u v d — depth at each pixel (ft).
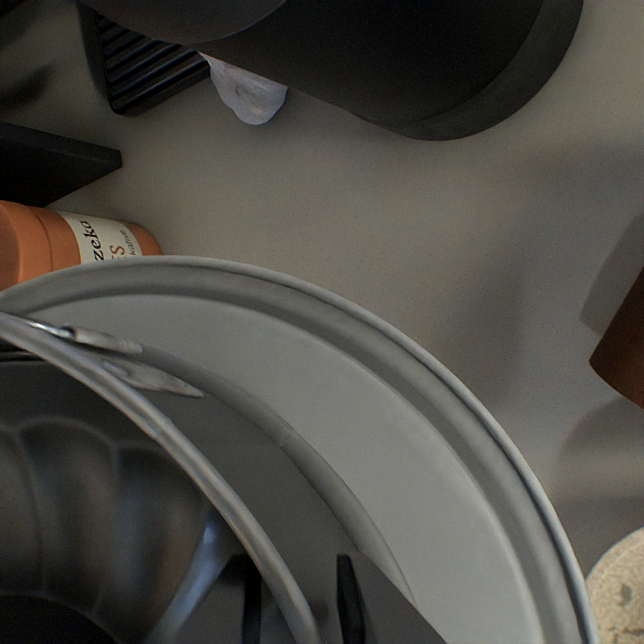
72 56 2.542
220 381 0.714
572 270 1.739
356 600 0.461
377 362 0.724
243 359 0.724
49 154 2.251
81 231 2.136
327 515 0.649
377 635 0.387
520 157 1.806
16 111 2.664
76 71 2.530
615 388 1.391
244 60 1.436
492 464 0.705
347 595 0.468
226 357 0.727
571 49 1.760
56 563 0.727
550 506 0.688
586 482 1.705
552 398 1.748
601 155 1.718
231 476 0.528
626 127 1.695
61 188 2.467
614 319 1.460
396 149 1.961
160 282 0.782
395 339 0.729
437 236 1.898
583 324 1.722
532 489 0.692
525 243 1.792
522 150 1.805
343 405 0.702
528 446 1.770
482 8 1.516
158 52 2.286
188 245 2.274
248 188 2.178
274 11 1.282
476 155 1.858
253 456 0.599
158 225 2.333
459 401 0.718
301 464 0.690
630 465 1.663
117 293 0.769
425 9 1.429
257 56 1.410
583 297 1.725
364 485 0.691
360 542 0.673
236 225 2.193
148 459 0.719
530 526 0.694
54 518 0.735
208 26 1.274
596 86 1.729
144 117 2.378
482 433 0.711
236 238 2.191
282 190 2.123
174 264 0.778
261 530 0.455
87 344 0.599
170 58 2.262
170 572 0.710
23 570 0.733
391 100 1.640
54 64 2.582
